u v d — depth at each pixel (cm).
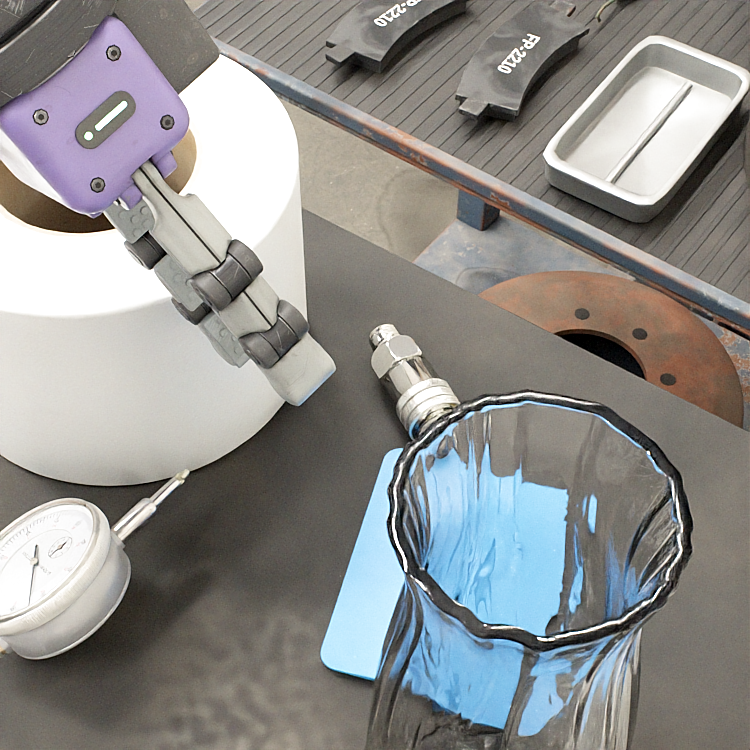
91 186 36.8
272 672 49.6
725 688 49.3
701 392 135.6
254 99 53.0
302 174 208.5
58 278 47.0
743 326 84.6
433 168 93.1
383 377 56.3
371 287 61.3
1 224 48.6
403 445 55.9
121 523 50.0
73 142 36.2
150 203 38.6
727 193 92.4
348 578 51.5
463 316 60.3
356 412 56.9
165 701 48.9
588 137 95.1
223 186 49.9
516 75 97.2
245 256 39.6
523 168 93.7
